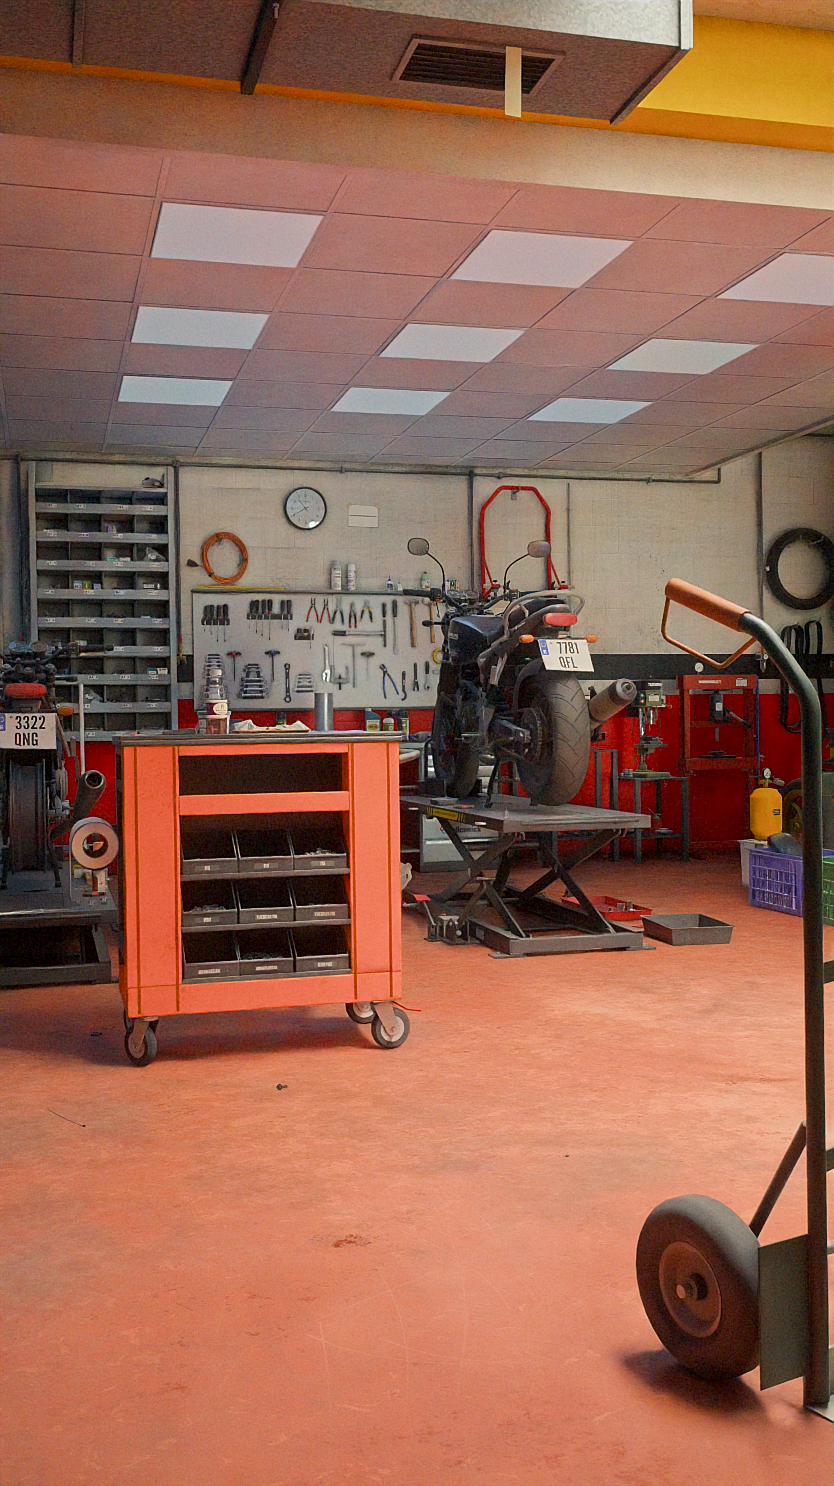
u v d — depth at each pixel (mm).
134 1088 3737
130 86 4251
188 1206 2814
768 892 7024
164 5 3578
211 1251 2572
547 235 5124
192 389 7379
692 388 7547
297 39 3762
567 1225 2678
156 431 8446
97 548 9071
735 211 4935
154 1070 3929
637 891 7872
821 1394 1949
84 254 5280
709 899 7481
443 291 5789
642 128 4646
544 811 6194
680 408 8023
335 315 6103
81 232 5049
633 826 5800
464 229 5066
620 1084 3706
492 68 3936
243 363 6891
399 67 3903
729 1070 3839
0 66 4153
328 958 4068
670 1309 2098
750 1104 3499
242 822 4155
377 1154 3133
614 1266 2475
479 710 6593
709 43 4544
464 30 3726
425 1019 4550
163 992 3934
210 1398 2013
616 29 3784
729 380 7381
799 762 10419
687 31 3823
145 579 9153
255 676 9332
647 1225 2124
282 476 9389
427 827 8983
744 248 5311
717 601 2056
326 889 4218
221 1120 3421
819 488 10440
